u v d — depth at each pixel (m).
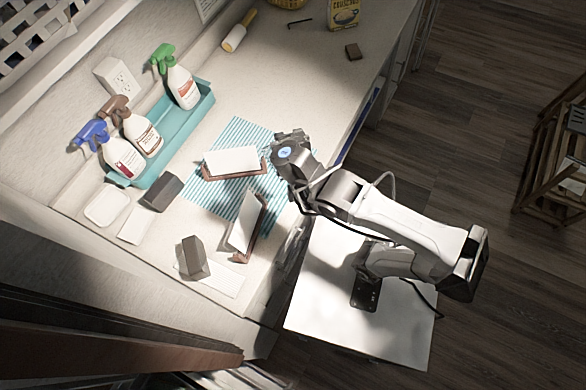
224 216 0.999
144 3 0.961
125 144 0.970
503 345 1.632
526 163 2.054
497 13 2.632
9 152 0.797
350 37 1.296
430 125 2.204
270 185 1.036
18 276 0.247
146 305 0.427
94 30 0.576
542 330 1.653
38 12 0.528
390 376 1.599
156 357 0.396
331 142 1.094
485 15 2.628
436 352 1.634
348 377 1.605
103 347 0.291
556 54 2.423
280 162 0.568
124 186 0.999
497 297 1.729
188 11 1.123
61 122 0.883
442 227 0.535
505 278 1.768
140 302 0.412
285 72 1.233
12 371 0.212
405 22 1.321
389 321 0.863
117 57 0.954
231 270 0.927
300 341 1.684
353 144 2.167
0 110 0.507
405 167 2.079
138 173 1.060
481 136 2.151
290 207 1.003
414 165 2.083
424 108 2.265
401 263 0.680
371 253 0.777
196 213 1.008
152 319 0.456
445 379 1.582
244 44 1.305
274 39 1.310
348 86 1.191
